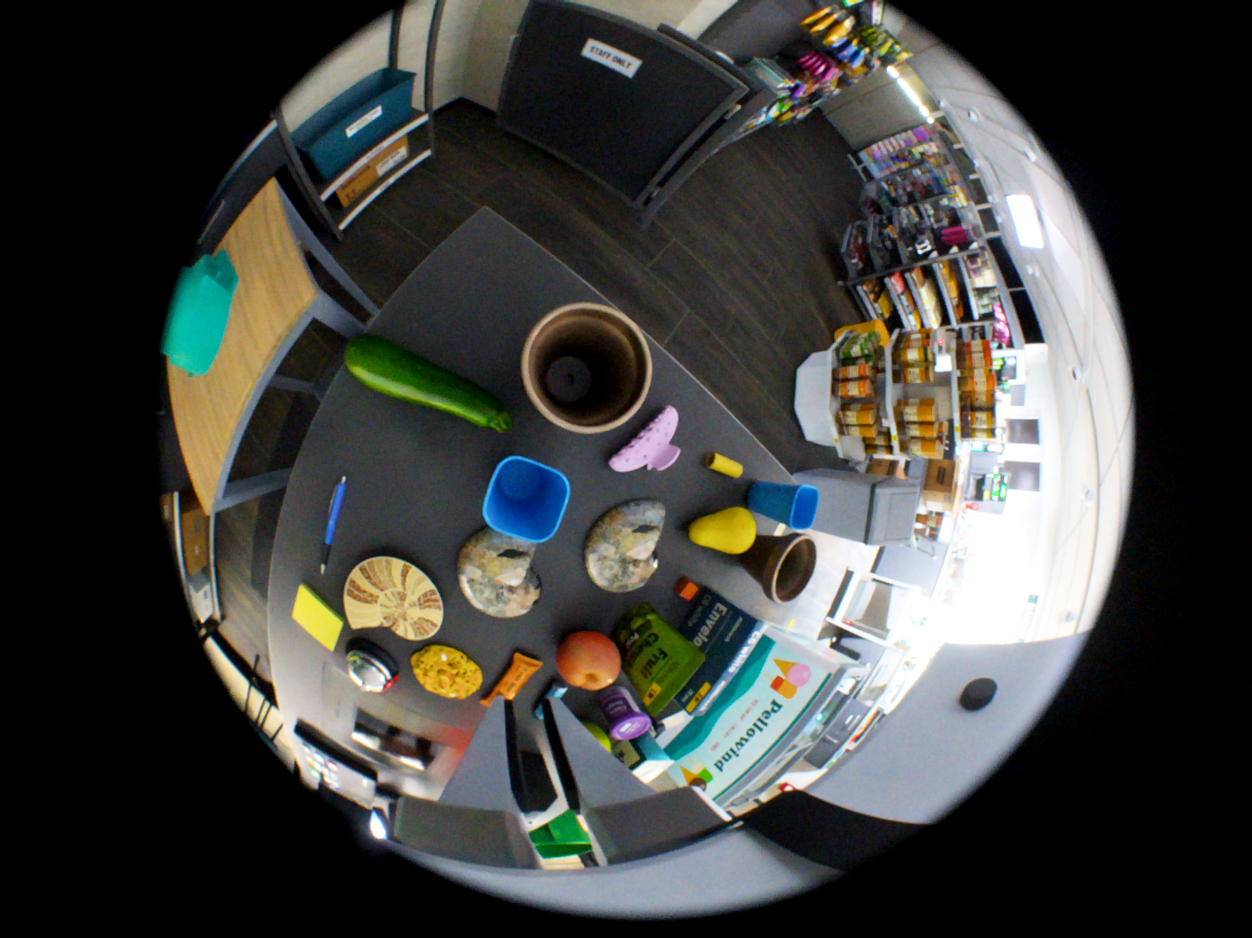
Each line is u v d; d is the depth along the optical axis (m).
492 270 0.296
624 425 0.373
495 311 0.302
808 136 2.425
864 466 2.032
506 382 0.311
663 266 1.439
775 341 1.800
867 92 1.899
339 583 0.209
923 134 1.473
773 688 1.202
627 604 0.378
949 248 1.214
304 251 0.543
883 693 1.566
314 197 0.385
